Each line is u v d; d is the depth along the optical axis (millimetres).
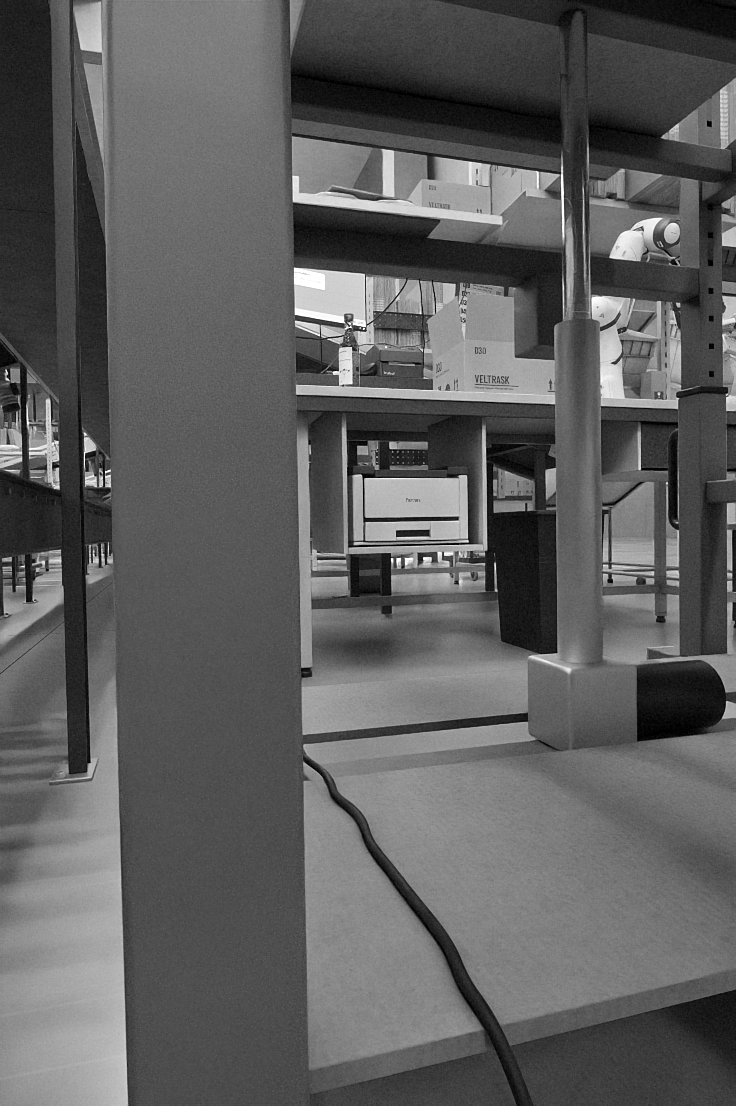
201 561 229
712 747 747
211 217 228
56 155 1310
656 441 2518
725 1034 629
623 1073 586
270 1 232
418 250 1117
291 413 237
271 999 238
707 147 1180
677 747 749
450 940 393
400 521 2433
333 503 2348
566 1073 587
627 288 1231
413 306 4962
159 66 222
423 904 431
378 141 1160
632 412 2456
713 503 1281
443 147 1182
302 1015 242
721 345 1286
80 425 1382
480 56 953
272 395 234
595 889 459
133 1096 226
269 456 235
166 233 224
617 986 362
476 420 2380
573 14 809
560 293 1151
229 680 232
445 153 1201
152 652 225
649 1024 644
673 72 991
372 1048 321
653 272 1242
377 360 3062
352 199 2645
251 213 231
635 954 388
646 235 2520
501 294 3124
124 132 220
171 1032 229
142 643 224
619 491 5377
